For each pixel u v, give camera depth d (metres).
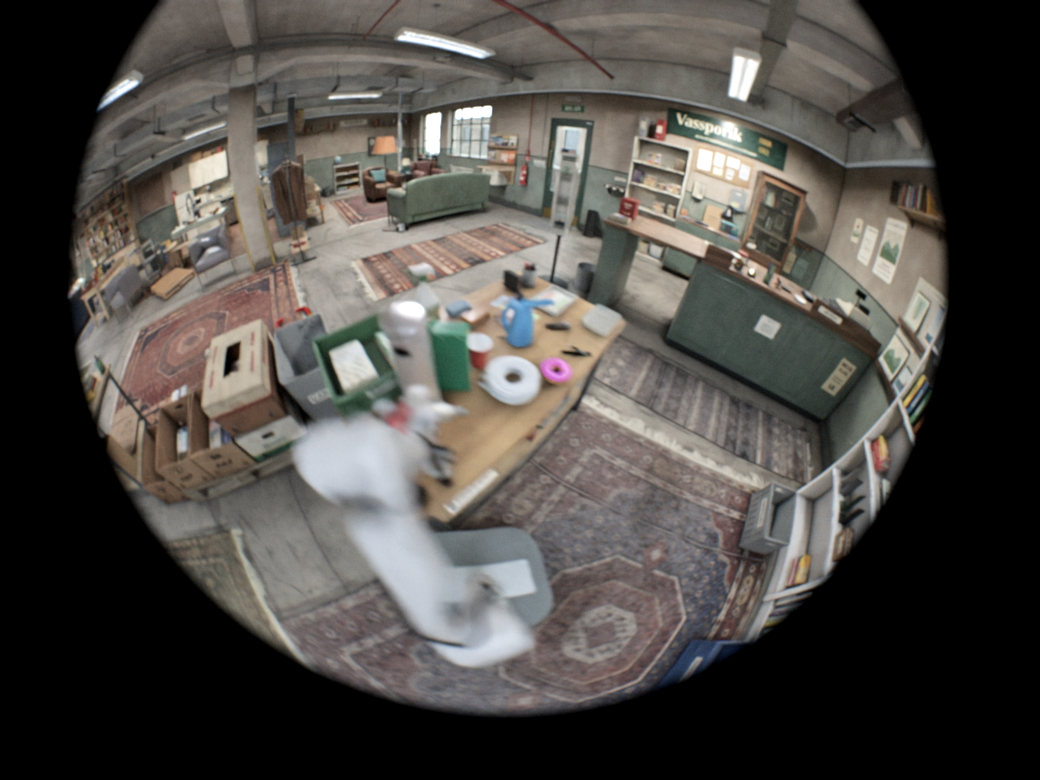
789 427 0.931
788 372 1.118
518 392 0.692
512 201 5.752
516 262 3.298
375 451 0.144
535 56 3.640
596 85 3.501
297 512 0.565
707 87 2.282
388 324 0.472
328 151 6.159
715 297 1.591
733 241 2.531
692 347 1.822
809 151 1.443
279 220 3.424
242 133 1.646
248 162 1.886
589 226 4.335
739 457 0.920
